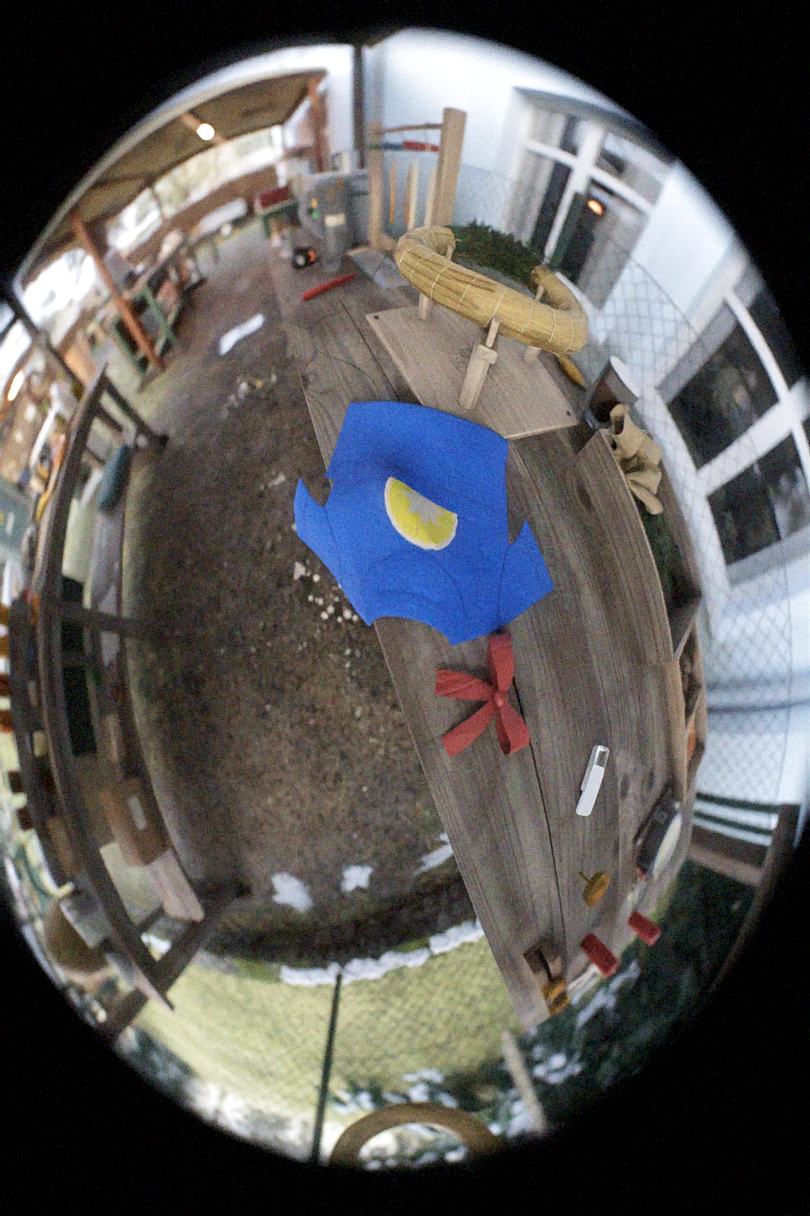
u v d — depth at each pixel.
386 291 0.378
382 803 0.955
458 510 0.278
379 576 0.257
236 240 2.436
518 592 0.268
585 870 0.205
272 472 1.196
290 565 1.115
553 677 0.256
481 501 0.283
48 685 0.231
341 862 0.893
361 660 1.057
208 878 0.802
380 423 0.292
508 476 0.297
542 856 0.215
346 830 0.926
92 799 0.445
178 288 1.307
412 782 0.975
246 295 1.631
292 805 0.935
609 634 0.266
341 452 0.289
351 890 0.864
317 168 0.582
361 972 0.586
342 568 0.289
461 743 0.239
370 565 0.261
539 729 0.246
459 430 0.278
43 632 0.243
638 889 0.177
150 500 1.170
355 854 0.905
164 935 0.480
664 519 0.259
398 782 0.974
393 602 0.254
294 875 0.864
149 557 1.103
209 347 1.451
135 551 1.107
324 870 0.880
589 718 0.247
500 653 0.235
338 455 0.289
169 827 0.836
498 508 0.283
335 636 1.070
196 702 0.988
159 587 1.075
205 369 1.386
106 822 0.471
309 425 1.251
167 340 1.576
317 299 0.512
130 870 0.678
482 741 0.243
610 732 0.246
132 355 1.039
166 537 1.126
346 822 0.933
